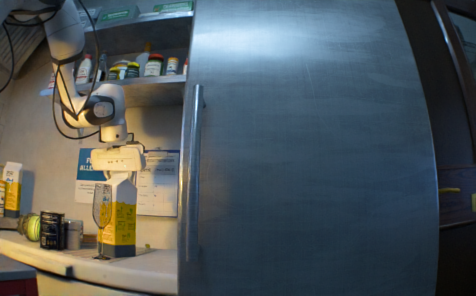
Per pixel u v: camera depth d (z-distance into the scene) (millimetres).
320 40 630
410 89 586
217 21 663
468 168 748
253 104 601
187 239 487
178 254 539
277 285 509
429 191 525
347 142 567
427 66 863
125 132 841
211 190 564
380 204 530
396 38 622
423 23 914
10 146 1442
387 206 528
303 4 661
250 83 614
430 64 865
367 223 523
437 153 784
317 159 563
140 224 1273
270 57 626
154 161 1320
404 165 545
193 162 517
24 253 617
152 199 1275
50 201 1332
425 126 561
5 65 1392
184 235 546
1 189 898
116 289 614
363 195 538
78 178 1341
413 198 526
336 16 647
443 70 857
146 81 1114
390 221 519
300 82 606
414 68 598
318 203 542
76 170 1363
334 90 597
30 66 1566
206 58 637
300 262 517
